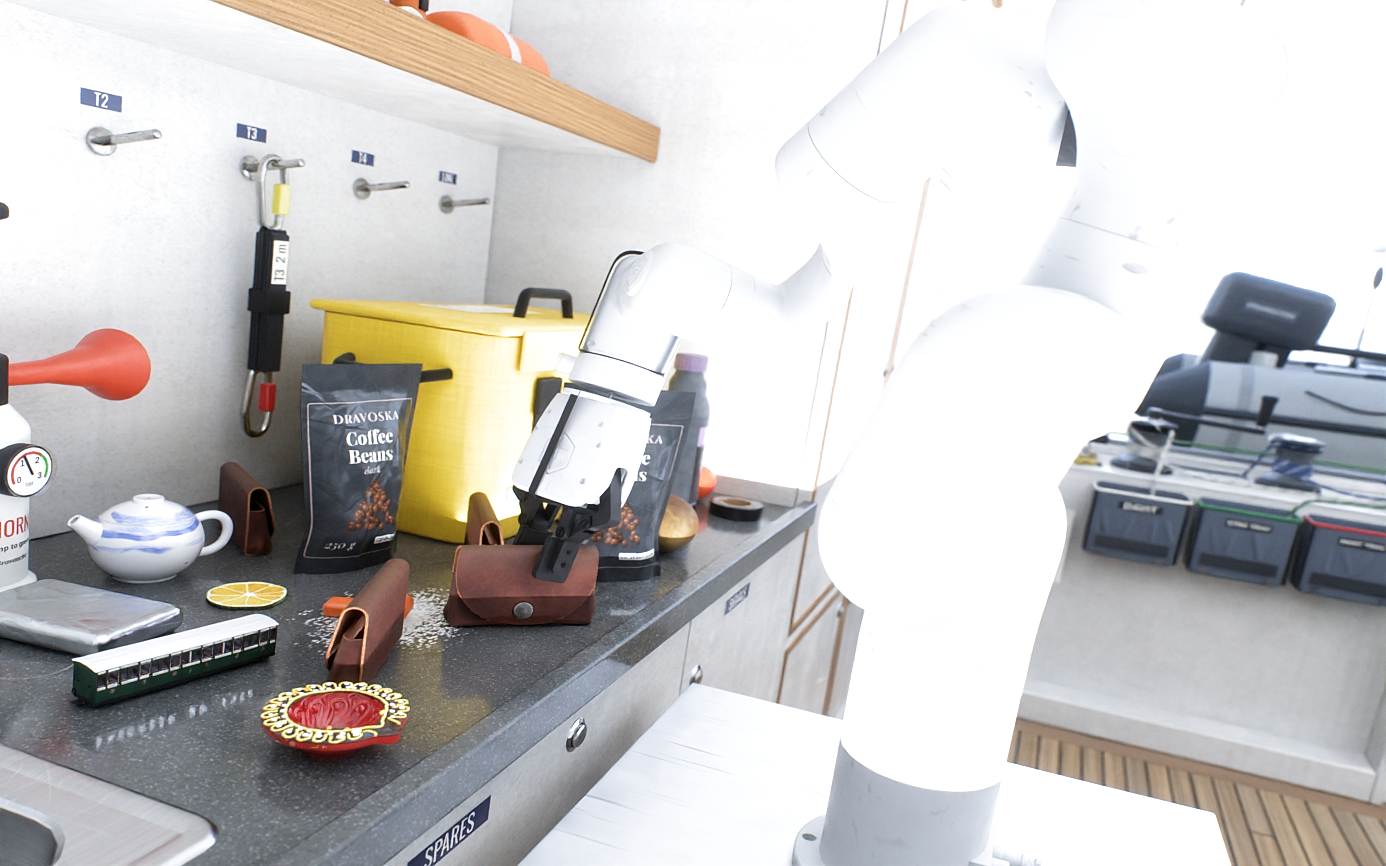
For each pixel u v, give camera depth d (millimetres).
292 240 1115
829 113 633
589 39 1378
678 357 1178
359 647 649
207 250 1013
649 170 1373
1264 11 2404
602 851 621
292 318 1139
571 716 739
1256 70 458
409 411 949
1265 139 468
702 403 1159
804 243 1311
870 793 583
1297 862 2178
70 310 891
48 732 580
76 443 924
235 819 515
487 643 775
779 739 796
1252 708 2673
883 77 601
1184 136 463
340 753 573
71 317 894
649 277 728
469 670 723
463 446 1000
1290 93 545
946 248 2060
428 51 883
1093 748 2635
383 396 917
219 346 1052
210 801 528
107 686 610
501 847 676
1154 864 677
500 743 612
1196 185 471
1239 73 452
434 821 557
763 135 1311
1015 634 561
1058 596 2806
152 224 949
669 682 943
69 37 840
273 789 546
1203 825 737
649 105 1360
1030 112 607
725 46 1313
